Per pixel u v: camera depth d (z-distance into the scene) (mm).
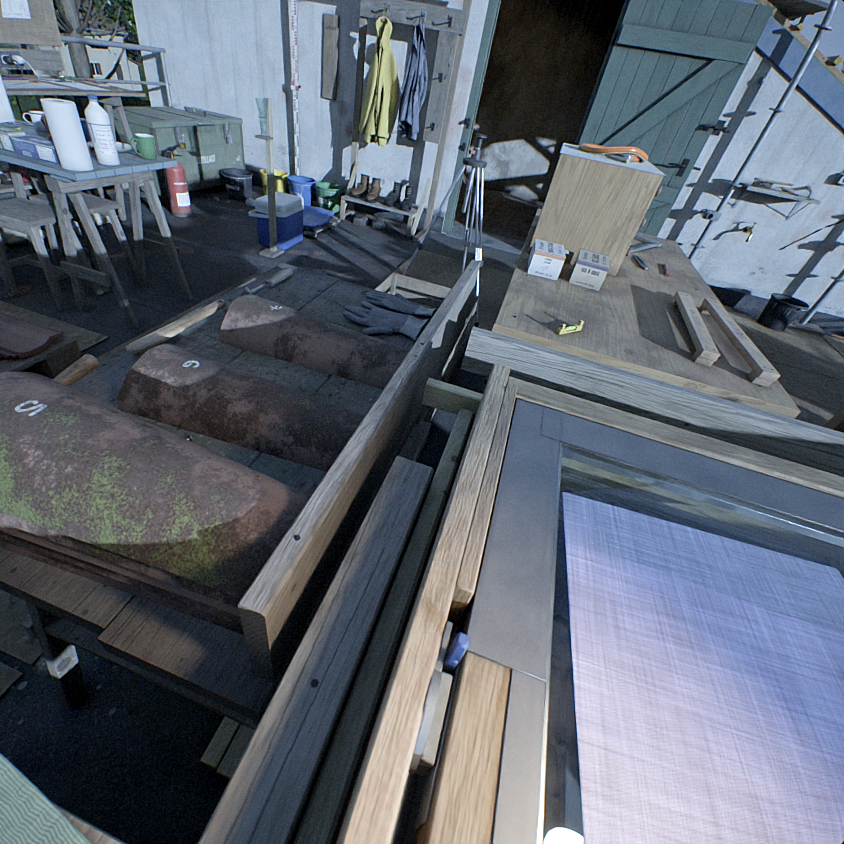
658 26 3107
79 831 273
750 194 3572
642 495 597
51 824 272
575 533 462
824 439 747
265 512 461
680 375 918
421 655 318
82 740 945
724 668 371
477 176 2467
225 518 451
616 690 342
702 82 3146
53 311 2237
